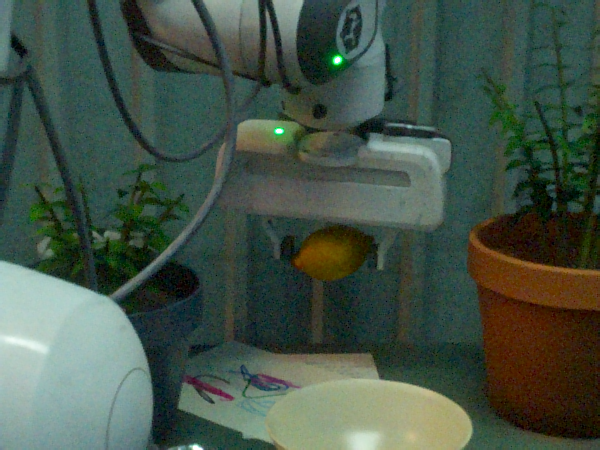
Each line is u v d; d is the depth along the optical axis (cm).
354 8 90.1
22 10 116.9
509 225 109.7
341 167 104.5
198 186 122.9
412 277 125.9
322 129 111.0
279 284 126.3
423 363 116.0
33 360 42.7
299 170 105.5
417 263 125.5
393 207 104.7
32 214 93.2
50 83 117.8
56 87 117.9
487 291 101.1
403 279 126.8
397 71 121.1
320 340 127.2
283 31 87.6
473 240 102.0
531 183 98.4
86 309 45.1
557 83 122.6
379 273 126.8
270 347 119.1
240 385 110.0
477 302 128.4
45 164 120.4
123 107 69.7
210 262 125.1
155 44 91.7
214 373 112.6
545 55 121.7
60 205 97.4
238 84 119.1
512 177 123.7
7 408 42.1
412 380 112.1
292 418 93.1
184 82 119.9
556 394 99.5
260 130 106.2
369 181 104.5
